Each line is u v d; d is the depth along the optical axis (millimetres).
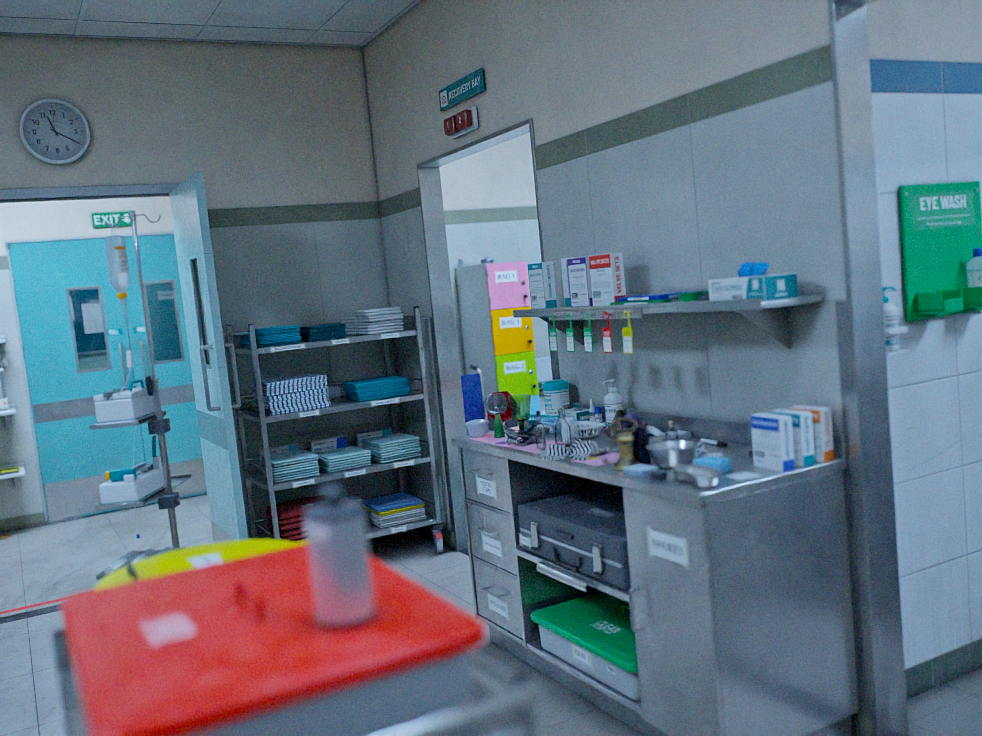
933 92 2907
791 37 2634
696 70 2990
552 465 3024
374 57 5279
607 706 3050
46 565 5700
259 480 4884
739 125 2847
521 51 3900
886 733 2686
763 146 2772
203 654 1224
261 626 1310
